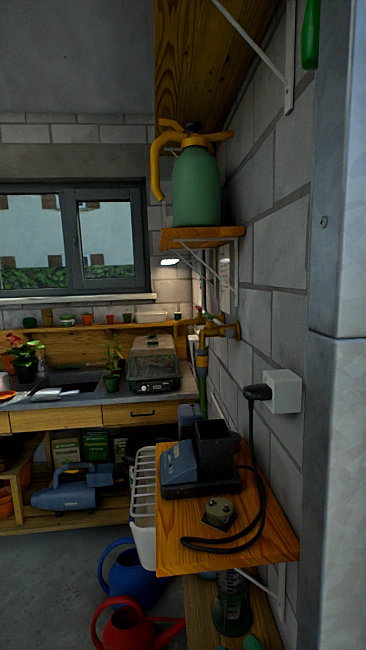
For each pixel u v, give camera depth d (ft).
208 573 2.454
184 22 1.731
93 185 6.161
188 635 2.113
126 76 5.063
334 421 0.691
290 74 1.505
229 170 2.848
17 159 5.651
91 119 5.650
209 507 1.866
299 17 1.433
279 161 1.735
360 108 0.580
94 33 4.469
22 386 5.179
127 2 4.161
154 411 4.705
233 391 3.132
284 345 1.790
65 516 5.119
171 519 1.887
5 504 5.039
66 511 5.228
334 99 0.616
